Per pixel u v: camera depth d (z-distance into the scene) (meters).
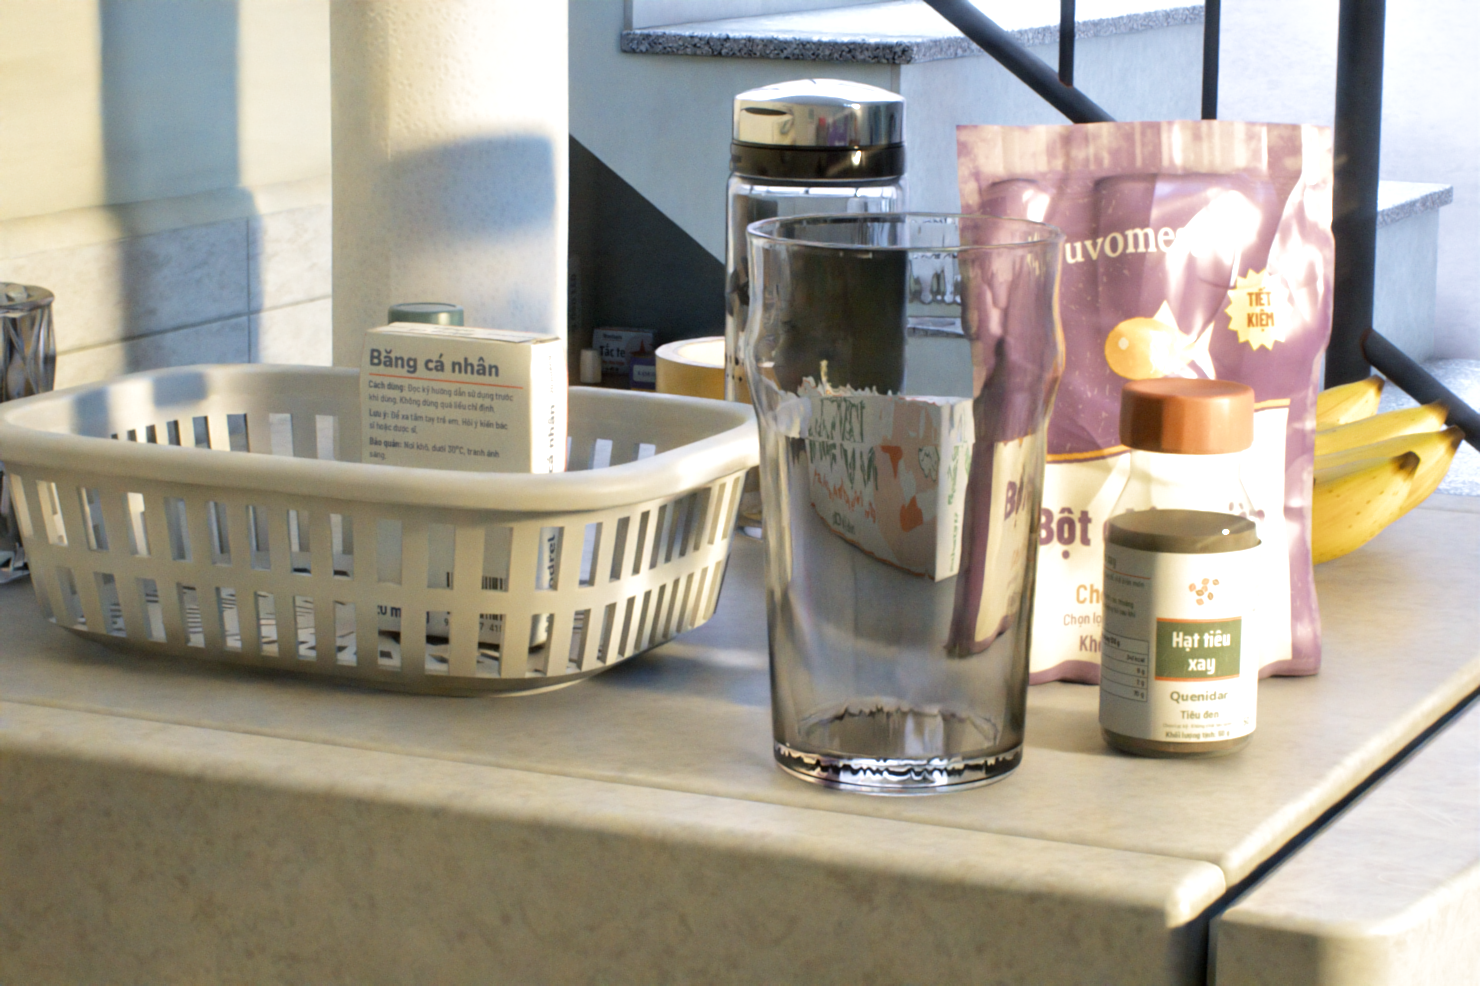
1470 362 3.862
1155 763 1.040
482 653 1.140
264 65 1.656
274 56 1.662
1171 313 1.108
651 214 3.964
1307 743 1.064
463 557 1.081
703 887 0.971
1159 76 3.822
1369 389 1.422
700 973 0.975
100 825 1.050
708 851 0.969
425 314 1.184
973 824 0.978
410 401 1.141
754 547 1.338
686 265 3.955
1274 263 1.117
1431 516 1.410
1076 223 1.113
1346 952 0.900
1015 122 3.464
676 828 0.974
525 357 1.121
